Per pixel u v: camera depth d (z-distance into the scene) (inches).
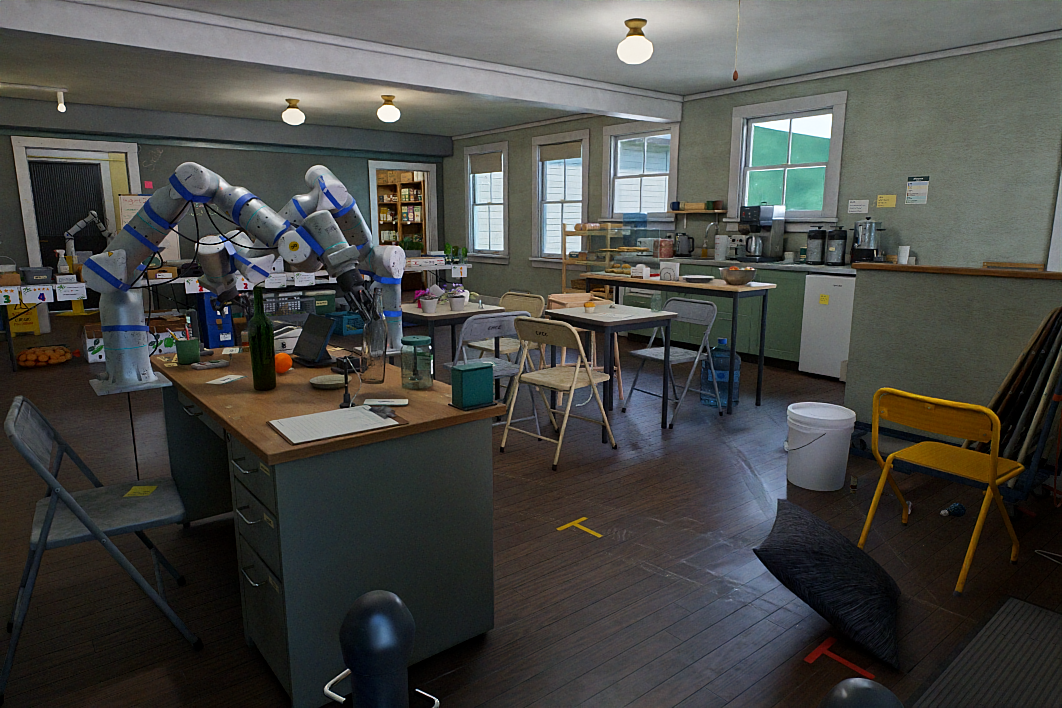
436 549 77.18
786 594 93.63
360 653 22.68
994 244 198.56
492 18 170.46
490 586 83.14
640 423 172.28
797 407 135.52
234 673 77.34
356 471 69.36
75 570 100.08
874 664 78.89
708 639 83.59
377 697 23.35
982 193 199.36
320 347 98.69
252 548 74.45
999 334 130.68
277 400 81.21
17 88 253.83
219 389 86.48
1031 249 191.71
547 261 355.51
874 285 147.96
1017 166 191.92
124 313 85.20
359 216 102.40
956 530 112.91
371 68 194.40
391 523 72.92
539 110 313.78
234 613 89.13
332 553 69.08
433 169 419.66
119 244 81.62
